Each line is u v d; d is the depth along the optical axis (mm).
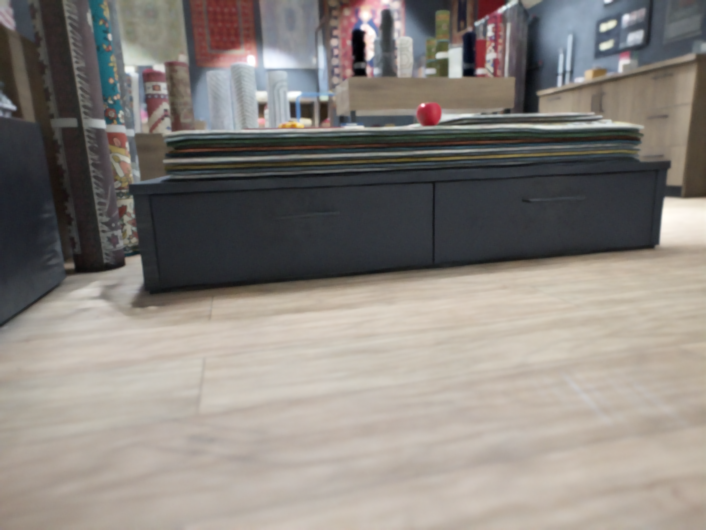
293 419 662
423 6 7363
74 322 1116
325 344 926
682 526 460
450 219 1498
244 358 874
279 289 1338
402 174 1427
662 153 3383
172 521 485
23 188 1257
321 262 1424
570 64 4907
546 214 1577
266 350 907
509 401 692
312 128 1468
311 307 1163
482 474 537
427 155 1476
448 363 823
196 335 1001
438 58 2745
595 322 999
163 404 718
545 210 1573
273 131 1347
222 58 6803
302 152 1378
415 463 559
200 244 1331
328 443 604
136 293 1349
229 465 568
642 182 1642
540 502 493
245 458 580
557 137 1592
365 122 7483
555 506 487
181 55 6677
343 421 653
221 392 748
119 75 1993
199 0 6605
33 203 1310
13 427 674
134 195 1267
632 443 587
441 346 898
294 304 1193
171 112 2470
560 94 4336
